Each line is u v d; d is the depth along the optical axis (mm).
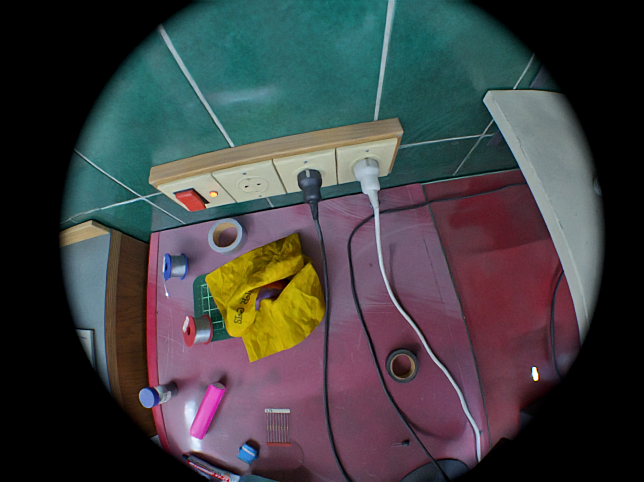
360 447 357
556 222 224
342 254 465
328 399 385
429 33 209
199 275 466
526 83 276
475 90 286
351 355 406
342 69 238
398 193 501
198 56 194
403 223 479
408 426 358
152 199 390
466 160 452
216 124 276
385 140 315
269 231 489
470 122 346
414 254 457
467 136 382
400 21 195
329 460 352
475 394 372
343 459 352
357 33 203
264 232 489
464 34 210
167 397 362
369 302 433
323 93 263
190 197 335
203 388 398
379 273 449
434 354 399
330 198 517
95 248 434
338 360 405
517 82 277
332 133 313
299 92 256
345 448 358
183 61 194
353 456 352
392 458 348
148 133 261
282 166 322
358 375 395
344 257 463
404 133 351
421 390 381
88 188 317
